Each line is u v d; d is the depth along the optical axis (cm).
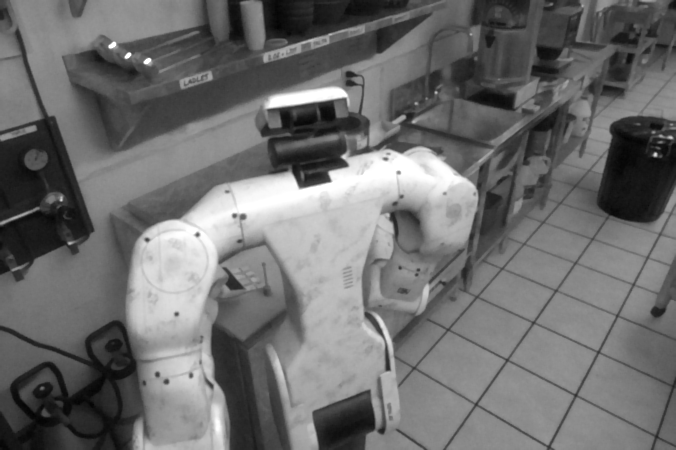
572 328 246.4
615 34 547.9
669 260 289.8
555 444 194.8
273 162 72.3
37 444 142.6
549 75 305.4
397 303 100.3
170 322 63.5
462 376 223.3
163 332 63.6
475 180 211.2
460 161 207.6
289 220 71.5
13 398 137.5
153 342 63.7
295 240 73.1
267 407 142.1
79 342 157.0
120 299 163.5
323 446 90.8
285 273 75.4
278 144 70.1
